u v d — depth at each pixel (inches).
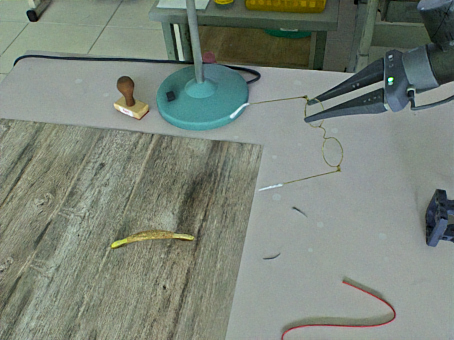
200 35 84.04
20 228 25.92
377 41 75.44
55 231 25.63
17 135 31.09
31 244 25.16
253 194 26.44
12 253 24.85
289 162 27.91
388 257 23.25
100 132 30.75
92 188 27.54
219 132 30.04
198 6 60.04
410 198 25.57
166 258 24.02
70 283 23.42
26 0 115.03
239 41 81.95
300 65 76.71
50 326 21.97
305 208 25.58
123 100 31.79
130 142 29.93
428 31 21.48
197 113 30.24
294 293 22.30
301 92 32.15
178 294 22.63
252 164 27.97
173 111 30.62
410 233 24.09
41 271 24.00
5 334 21.86
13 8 112.77
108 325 21.82
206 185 27.11
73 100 33.21
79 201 26.94
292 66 77.22
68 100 33.25
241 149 28.86
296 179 27.00
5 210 26.86
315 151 28.37
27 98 33.72
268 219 25.26
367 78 25.28
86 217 26.13
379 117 29.99
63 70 35.74
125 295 22.78
